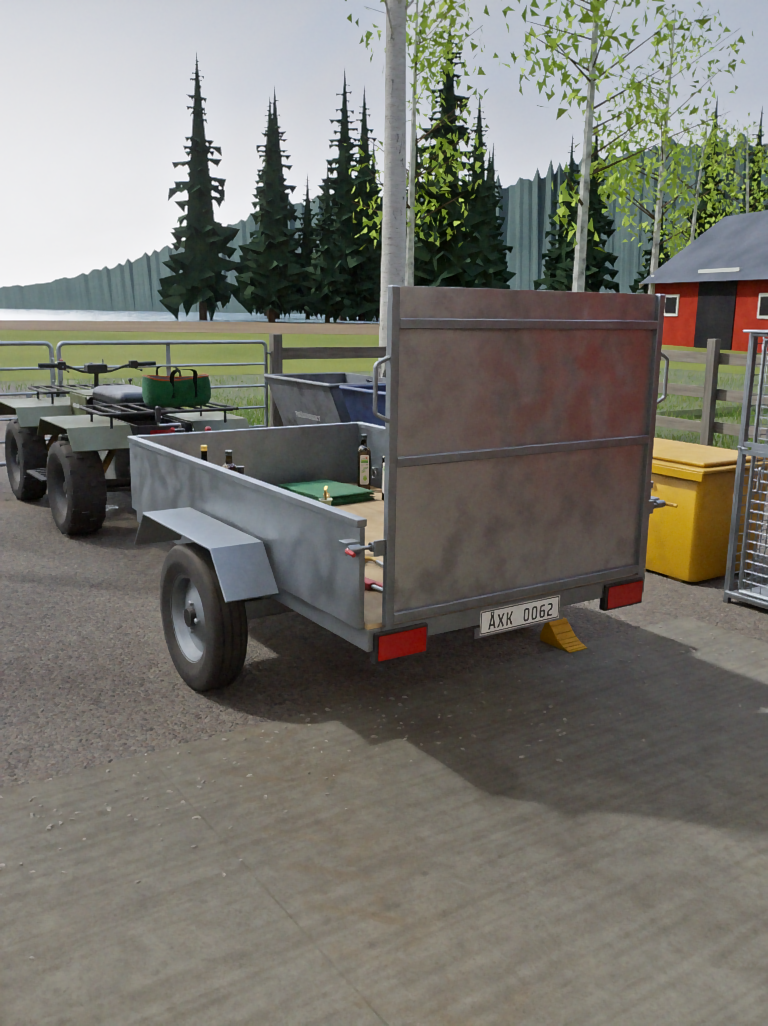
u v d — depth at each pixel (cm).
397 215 1120.1
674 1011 198.8
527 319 294.0
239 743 316.2
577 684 371.3
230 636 335.7
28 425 649.7
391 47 1082.9
